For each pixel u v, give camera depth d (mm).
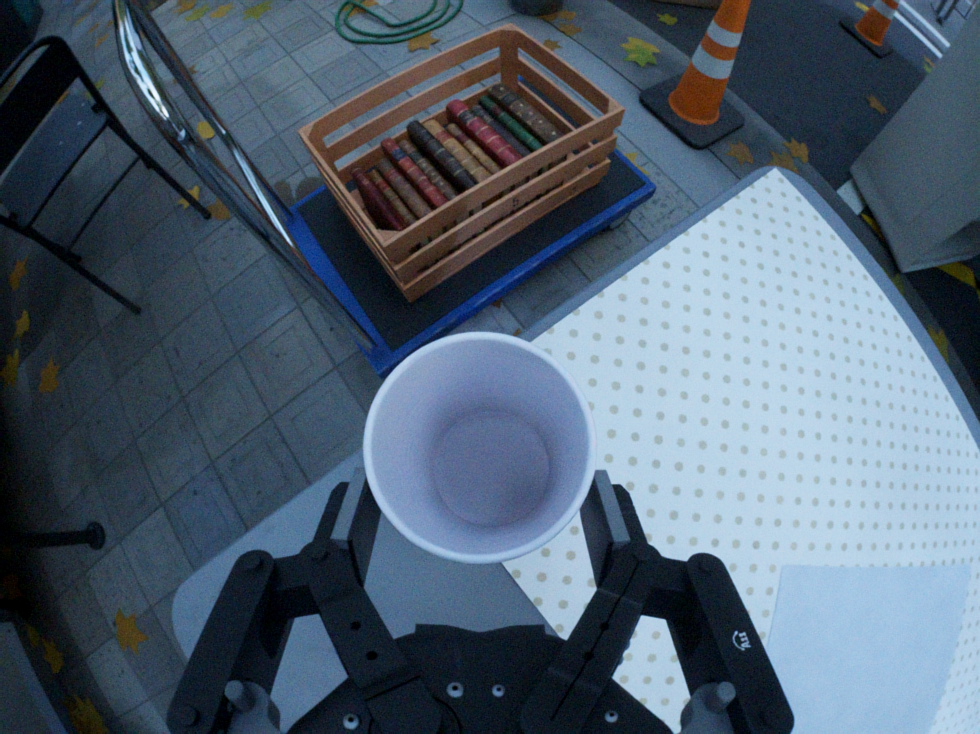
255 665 95
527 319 1088
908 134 864
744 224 313
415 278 841
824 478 266
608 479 154
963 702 204
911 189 928
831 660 233
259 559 113
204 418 1047
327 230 971
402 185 818
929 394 277
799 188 325
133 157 1293
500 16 1383
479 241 861
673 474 271
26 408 1066
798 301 297
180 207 1214
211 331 1106
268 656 102
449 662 93
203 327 1108
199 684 78
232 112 1309
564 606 254
